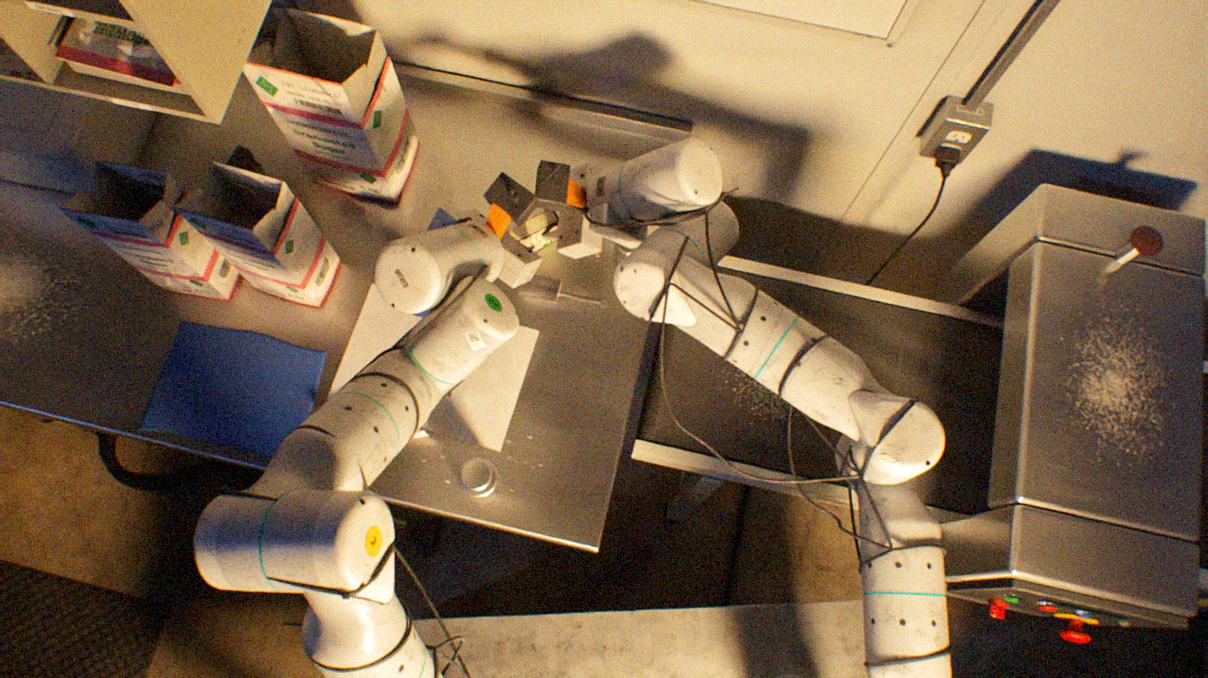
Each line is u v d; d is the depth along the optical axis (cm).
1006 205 157.6
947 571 137.2
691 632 147.7
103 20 86.2
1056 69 121.5
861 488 119.8
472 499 136.1
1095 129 131.7
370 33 128.5
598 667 146.0
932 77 129.5
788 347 115.3
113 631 216.2
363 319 147.9
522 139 158.6
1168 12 107.1
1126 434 122.3
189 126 159.2
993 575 121.8
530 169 156.8
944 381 155.5
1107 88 122.6
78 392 143.9
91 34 100.9
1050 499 119.5
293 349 146.2
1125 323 127.4
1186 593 115.7
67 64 103.8
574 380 144.9
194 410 143.0
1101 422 122.8
